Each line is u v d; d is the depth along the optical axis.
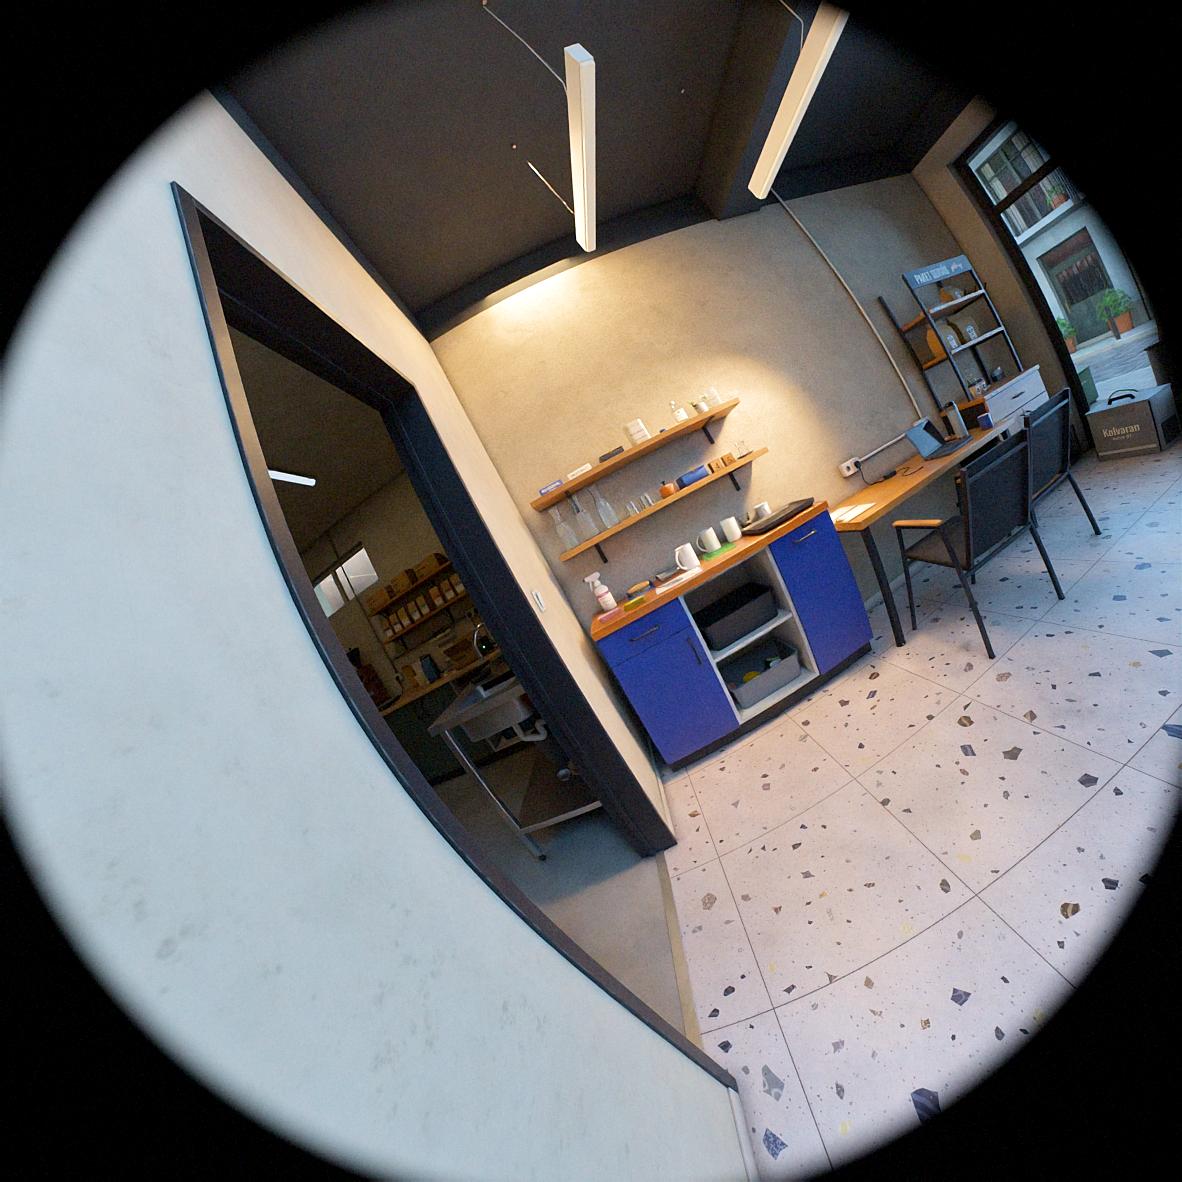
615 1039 0.315
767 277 1.913
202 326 0.281
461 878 0.324
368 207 1.113
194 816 0.139
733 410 2.037
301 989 0.130
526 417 2.075
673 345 2.002
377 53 0.596
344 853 0.225
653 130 1.269
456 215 1.405
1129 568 0.836
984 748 0.822
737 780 1.523
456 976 0.228
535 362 2.036
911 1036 0.375
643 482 2.101
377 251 1.371
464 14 0.584
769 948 0.721
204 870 0.128
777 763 1.471
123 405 0.176
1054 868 0.445
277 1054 0.099
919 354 1.919
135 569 0.163
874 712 1.349
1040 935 0.375
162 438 0.209
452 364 2.044
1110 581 0.870
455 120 0.917
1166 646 0.566
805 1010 0.524
